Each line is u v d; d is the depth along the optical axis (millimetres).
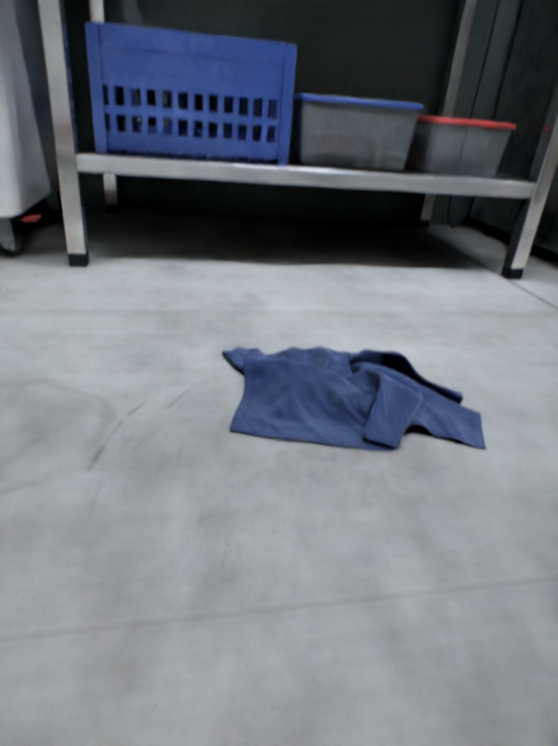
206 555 385
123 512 418
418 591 371
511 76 1398
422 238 1443
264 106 949
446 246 1376
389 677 313
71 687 293
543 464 522
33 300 810
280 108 955
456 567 393
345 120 1454
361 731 284
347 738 280
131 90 1143
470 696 306
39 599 342
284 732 281
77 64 1295
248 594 357
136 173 925
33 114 1009
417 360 721
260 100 1186
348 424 554
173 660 312
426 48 1398
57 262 993
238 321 798
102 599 345
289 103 952
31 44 987
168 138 944
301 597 359
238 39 890
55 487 438
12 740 267
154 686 297
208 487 452
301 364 590
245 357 609
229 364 666
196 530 407
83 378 605
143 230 1276
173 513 421
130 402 566
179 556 382
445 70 1432
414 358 726
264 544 399
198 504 433
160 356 671
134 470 465
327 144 1292
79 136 1372
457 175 1072
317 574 377
